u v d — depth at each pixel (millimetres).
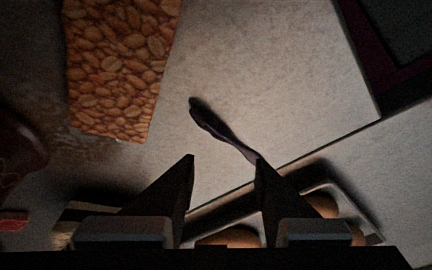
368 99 210
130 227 86
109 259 73
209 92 183
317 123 223
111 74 147
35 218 273
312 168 274
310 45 167
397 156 279
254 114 205
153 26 131
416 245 547
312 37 163
